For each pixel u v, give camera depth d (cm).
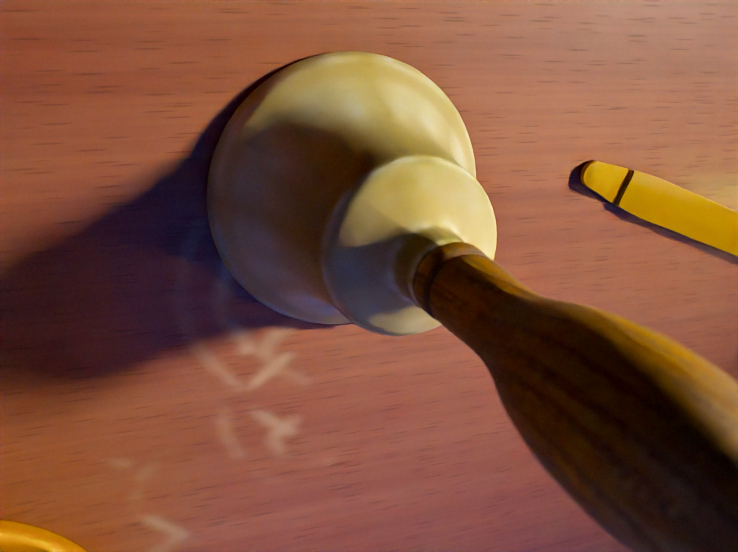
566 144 22.6
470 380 24.6
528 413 9.5
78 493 21.1
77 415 20.2
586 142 22.8
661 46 22.5
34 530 20.7
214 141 18.8
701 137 24.3
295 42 18.7
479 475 26.3
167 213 19.1
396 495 25.3
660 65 22.7
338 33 19.0
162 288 19.8
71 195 18.1
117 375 20.2
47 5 16.5
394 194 15.0
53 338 19.2
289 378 22.1
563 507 28.5
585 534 29.5
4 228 17.8
